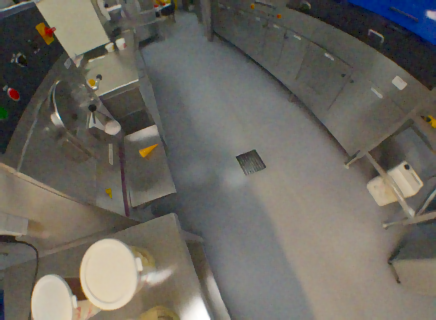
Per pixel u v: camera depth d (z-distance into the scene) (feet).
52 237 1.596
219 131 5.416
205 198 4.348
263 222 3.957
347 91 3.444
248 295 3.176
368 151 3.555
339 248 3.448
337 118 4.129
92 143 1.523
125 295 0.712
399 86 2.155
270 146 5.029
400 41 1.891
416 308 2.268
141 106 2.999
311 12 3.183
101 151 1.861
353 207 3.906
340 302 2.827
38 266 1.087
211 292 2.700
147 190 2.332
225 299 3.167
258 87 6.547
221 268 3.507
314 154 4.812
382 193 3.602
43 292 0.690
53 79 1.138
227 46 8.891
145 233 1.249
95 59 3.354
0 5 4.540
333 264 3.286
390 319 2.340
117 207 1.816
